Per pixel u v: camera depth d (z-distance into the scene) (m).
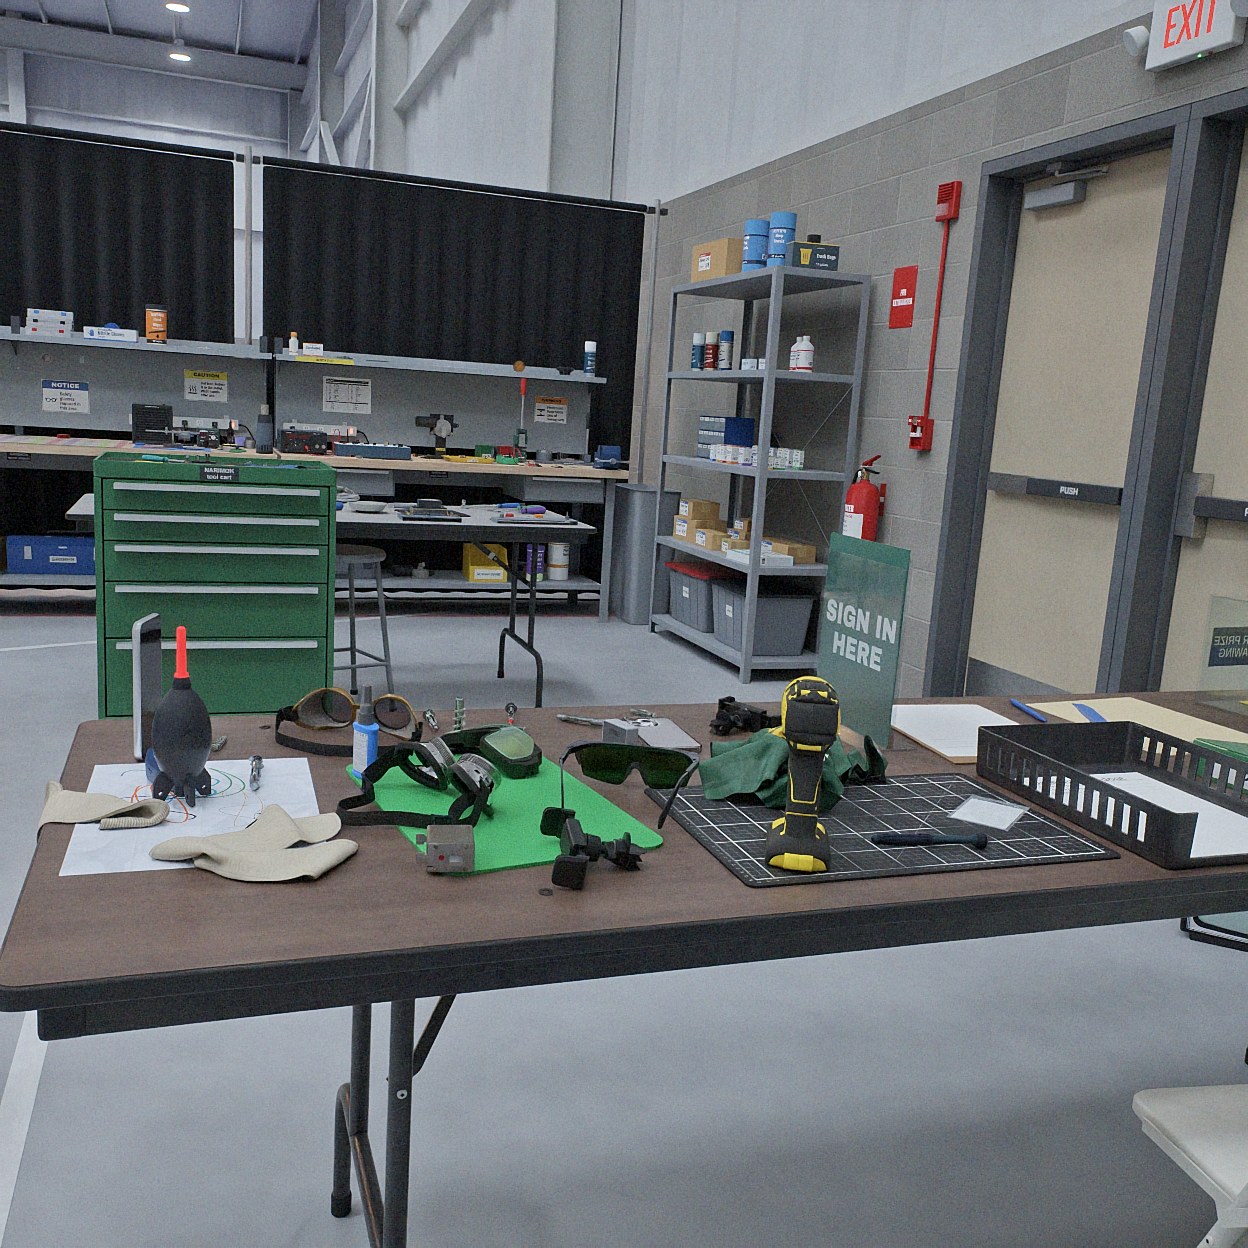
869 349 5.302
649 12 8.151
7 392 6.075
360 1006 1.526
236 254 33.314
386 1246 1.272
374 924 1.020
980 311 4.610
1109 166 4.132
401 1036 1.227
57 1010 0.923
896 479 5.099
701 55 7.348
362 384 6.637
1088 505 4.225
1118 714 1.963
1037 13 4.432
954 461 4.710
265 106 32.881
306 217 6.530
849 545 1.763
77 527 3.932
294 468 3.604
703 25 7.318
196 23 30.116
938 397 4.811
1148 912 1.285
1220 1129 1.327
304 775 1.401
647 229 7.904
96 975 0.906
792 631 5.545
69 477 6.424
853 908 1.120
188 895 1.056
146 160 6.240
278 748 1.501
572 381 7.251
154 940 0.968
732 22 7.003
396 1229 1.267
